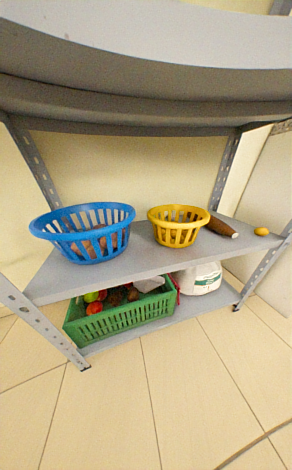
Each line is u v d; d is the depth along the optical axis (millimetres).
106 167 498
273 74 253
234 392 477
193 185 644
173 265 351
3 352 606
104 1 127
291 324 659
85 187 514
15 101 243
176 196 650
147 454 396
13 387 517
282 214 609
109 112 273
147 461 389
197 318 677
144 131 462
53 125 397
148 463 388
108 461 393
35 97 241
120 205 476
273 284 697
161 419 434
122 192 563
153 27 140
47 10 122
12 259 588
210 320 668
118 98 267
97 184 520
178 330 632
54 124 397
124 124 431
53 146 429
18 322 708
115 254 372
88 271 338
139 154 506
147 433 418
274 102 358
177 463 387
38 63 201
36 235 271
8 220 505
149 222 623
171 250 408
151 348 576
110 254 355
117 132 443
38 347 606
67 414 454
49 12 123
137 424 429
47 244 594
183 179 612
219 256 391
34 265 632
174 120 329
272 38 172
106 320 448
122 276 317
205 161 597
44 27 125
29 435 436
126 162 508
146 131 464
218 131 535
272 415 447
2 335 663
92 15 128
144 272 331
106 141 458
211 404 456
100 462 393
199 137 538
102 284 310
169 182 600
